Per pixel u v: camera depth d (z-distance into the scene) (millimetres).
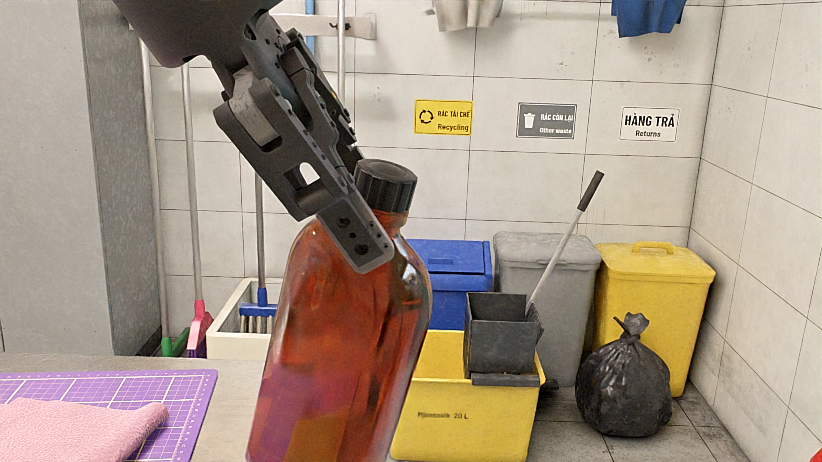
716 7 2292
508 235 2369
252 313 2320
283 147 276
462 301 2229
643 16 2208
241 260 2566
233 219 2522
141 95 2319
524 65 2353
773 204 1925
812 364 1712
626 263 2222
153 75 2379
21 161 2001
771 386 1903
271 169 281
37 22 1890
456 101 2389
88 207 2038
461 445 1934
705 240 2370
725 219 2222
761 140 2005
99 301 2123
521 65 2353
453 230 2523
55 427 631
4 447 600
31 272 2099
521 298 2056
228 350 2097
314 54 2352
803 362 1751
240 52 287
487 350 1882
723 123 2260
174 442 637
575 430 2133
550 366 2357
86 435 620
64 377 743
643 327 2087
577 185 2469
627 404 2021
